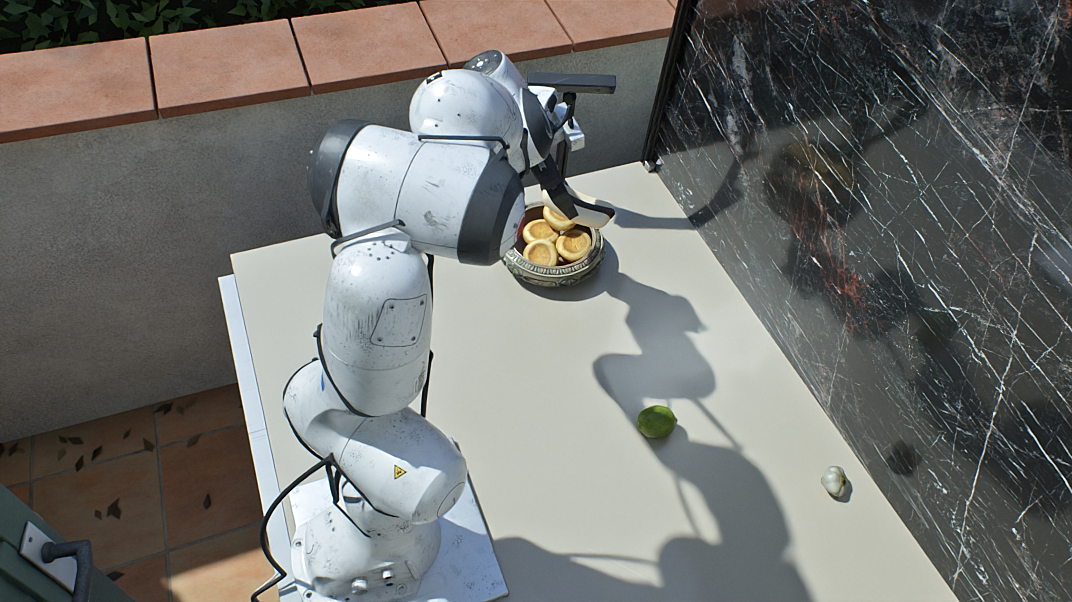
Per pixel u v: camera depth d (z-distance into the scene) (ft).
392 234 2.361
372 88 5.629
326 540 3.566
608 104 6.618
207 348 7.188
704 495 4.187
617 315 4.914
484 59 3.618
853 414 4.324
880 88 3.534
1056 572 3.329
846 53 3.675
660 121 5.495
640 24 6.074
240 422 7.476
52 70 5.216
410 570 3.614
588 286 5.047
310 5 7.836
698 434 4.418
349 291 2.283
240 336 4.629
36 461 7.098
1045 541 3.338
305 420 2.896
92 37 7.167
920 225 3.520
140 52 5.406
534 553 3.925
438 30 5.833
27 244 5.621
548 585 3.831
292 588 3.749
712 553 3.991
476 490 4.113
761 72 4.307
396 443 2.813
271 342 4.606
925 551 4.066
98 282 6.131
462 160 2.365
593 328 4.837
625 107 6.721
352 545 3.496
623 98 6.628
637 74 6.472
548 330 4.803
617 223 5.424
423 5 6.027
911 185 3.509
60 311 6.225
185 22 7.267
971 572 3.796
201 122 5.346
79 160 5.244
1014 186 3.031
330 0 7.628
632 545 3.986
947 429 3.692
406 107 5.872
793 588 3.909
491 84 2.611
